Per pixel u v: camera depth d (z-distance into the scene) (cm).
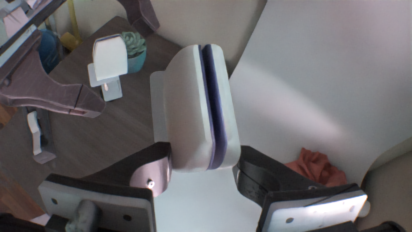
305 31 39.7
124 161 10.6
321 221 6.7
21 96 9.7
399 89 34.0
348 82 41.9
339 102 47.1
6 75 8.4
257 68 53.2
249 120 54.9
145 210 6.2
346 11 31.4
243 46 53.0
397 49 29.3
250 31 48.8
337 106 48.3
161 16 58.3
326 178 46.3
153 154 11.8
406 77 31.4
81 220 5.2
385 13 26.7
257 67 53.0
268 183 10.7
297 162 51.2
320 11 34.8
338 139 53.0
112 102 50.1
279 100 54.8
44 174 38.2
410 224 34.6
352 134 50.8
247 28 48.6
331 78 44.0
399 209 38.3
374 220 43.8
